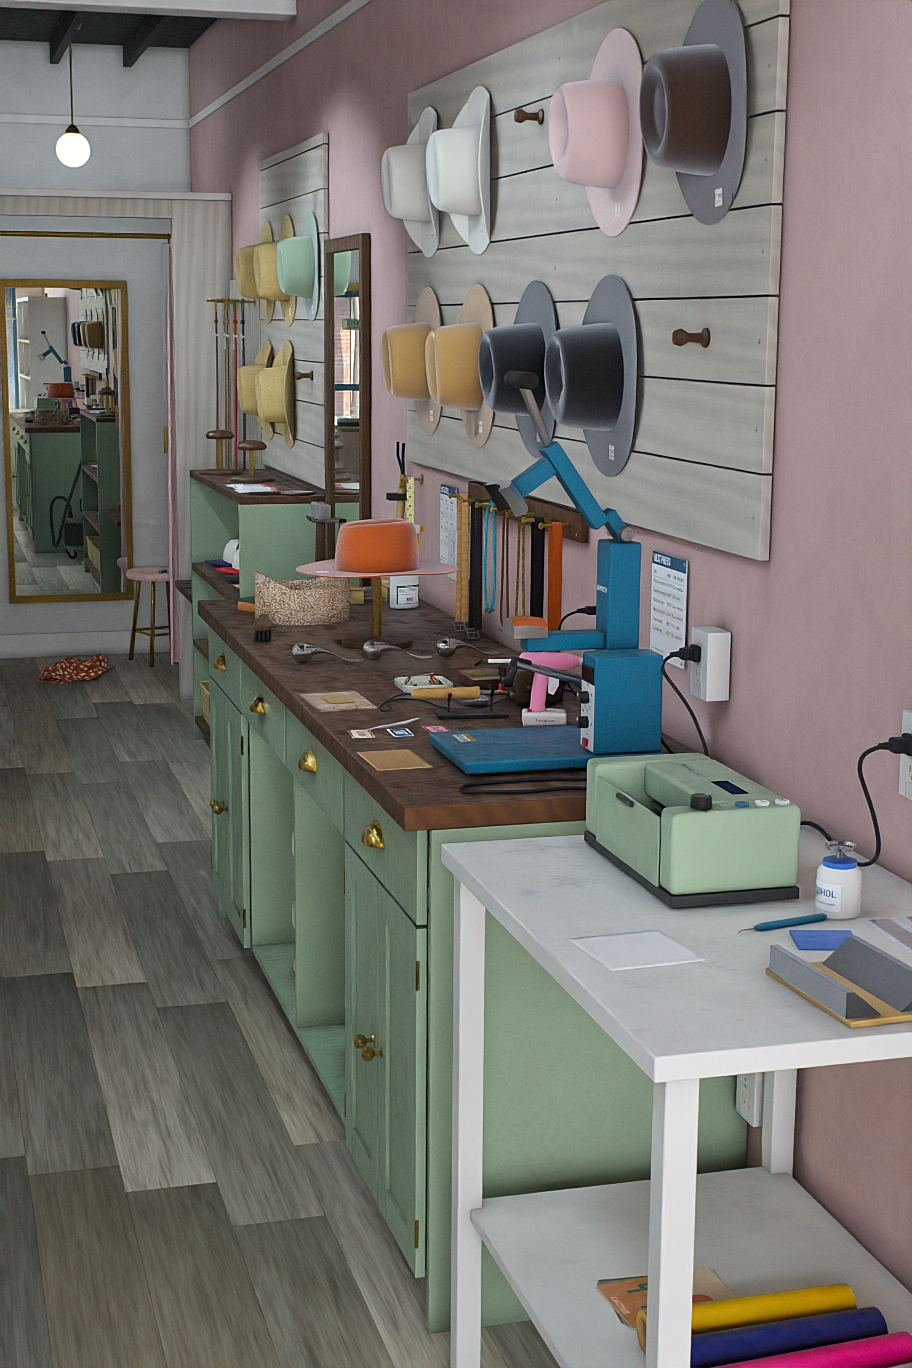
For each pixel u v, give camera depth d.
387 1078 3.404
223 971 5.059
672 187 3.445
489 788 3.200
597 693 3.304
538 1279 2.784
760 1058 2.117
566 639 3.386
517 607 4.364
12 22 8.652
